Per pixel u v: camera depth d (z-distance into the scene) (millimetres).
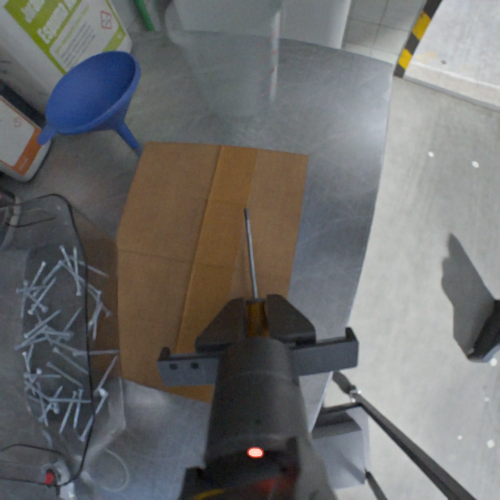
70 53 294
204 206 332
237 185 333
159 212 337
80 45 302
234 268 316
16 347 311
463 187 1204
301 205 322
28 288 325
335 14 558
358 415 882
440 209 1197
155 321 314
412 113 1301
